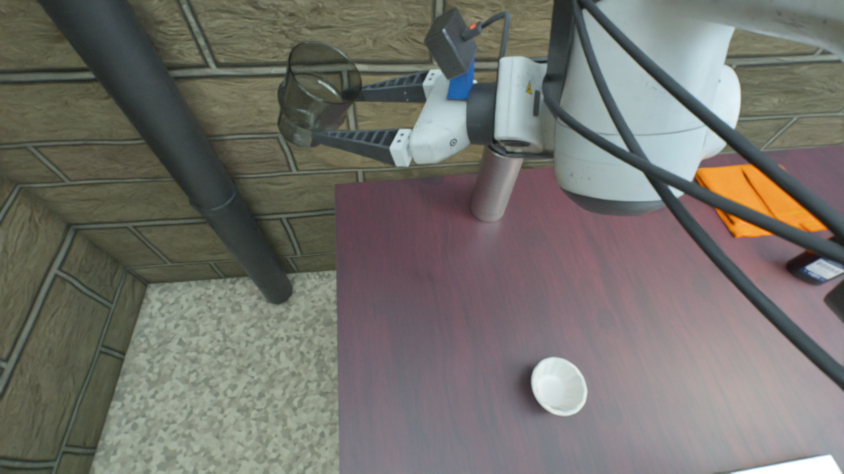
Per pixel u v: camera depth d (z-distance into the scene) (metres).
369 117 0.930
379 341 0.632
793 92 1.012
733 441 0.576
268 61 0.783
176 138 0.772
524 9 0.751
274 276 1.320
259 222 1.233
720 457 0.563
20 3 0.649
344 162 1.048
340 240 0.734
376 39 0.769
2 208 0.944
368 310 0.661
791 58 0.919
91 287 1.206
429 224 0.764
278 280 1.354
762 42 0.873
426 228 0.759
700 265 0.742
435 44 0.327
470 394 0.594
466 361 0.621
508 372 0.615
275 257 1.304
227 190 0.953
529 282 0.705
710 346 0.655
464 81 0.357
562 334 0.654
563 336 0.652
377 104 0.901
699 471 0.552
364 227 0.753
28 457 0.969
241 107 0.867
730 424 0.589
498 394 0.596
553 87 0.272
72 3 0.548
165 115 0.730
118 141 0.909
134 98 0.681
